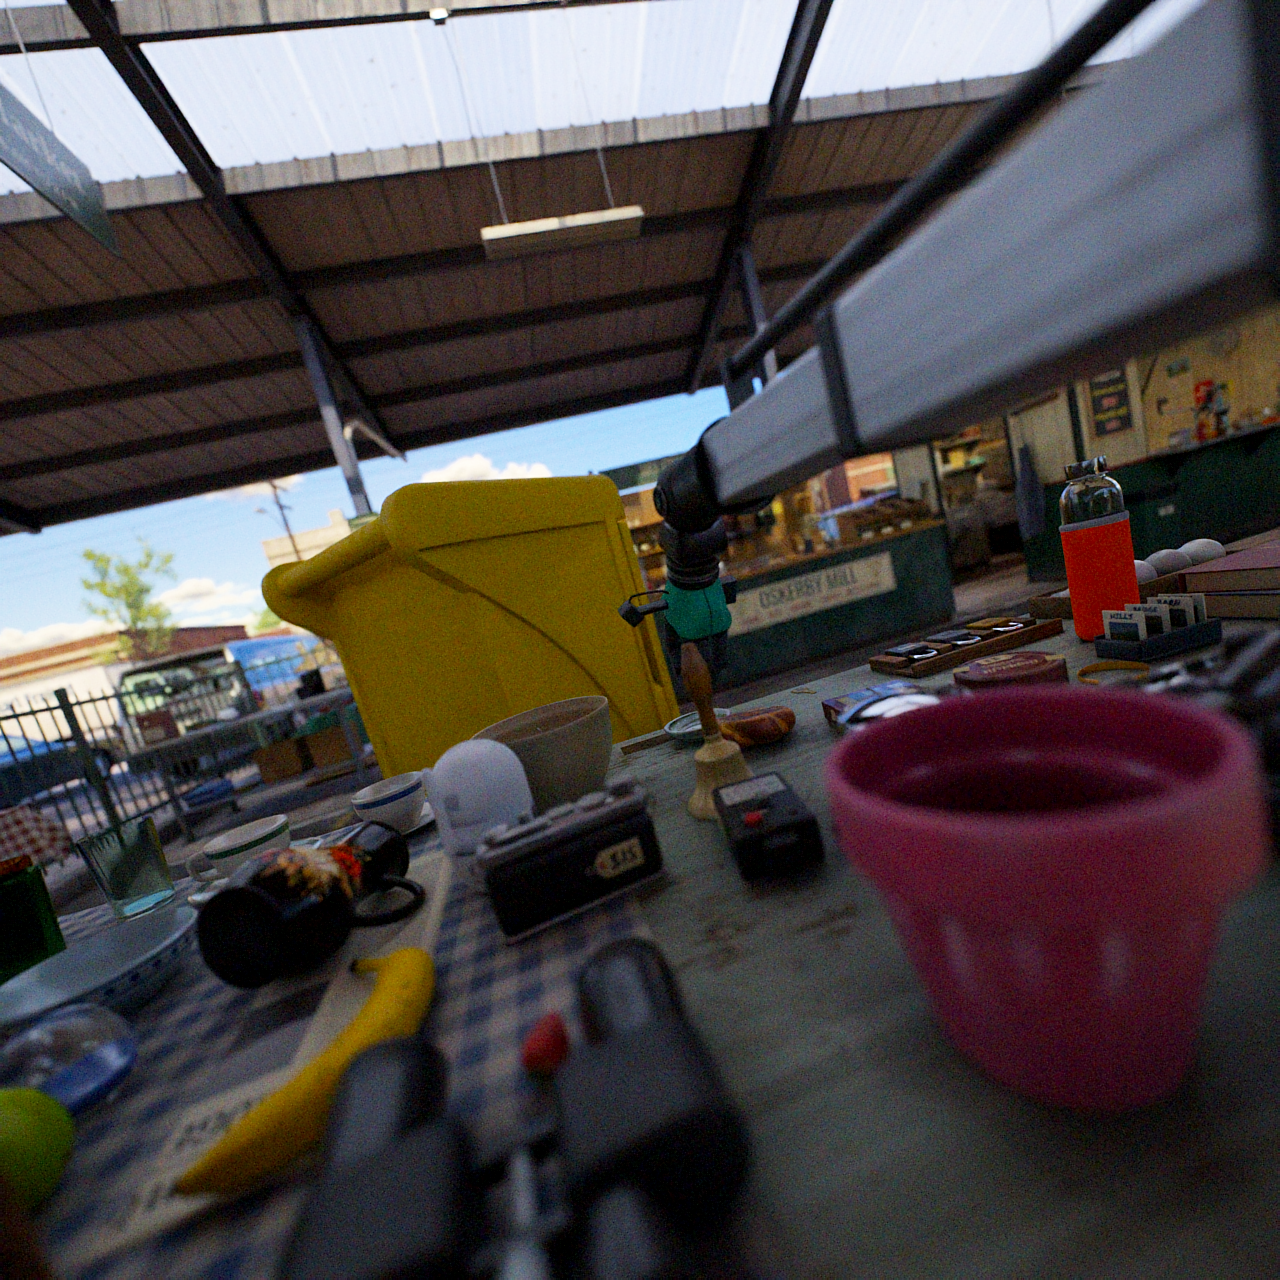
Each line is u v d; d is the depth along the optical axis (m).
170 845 4.310
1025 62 6.004
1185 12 0.152
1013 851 0.168
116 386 6.510
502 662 1.282
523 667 1.326
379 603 1.525
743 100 5.497
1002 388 0.228
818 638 4.552
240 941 0.403
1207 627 0.619
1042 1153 0.195
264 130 4.568
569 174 5.694
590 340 8.273
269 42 4.060
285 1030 0.375
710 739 0.532
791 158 6.284
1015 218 0.203
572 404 9.612
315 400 7.779
